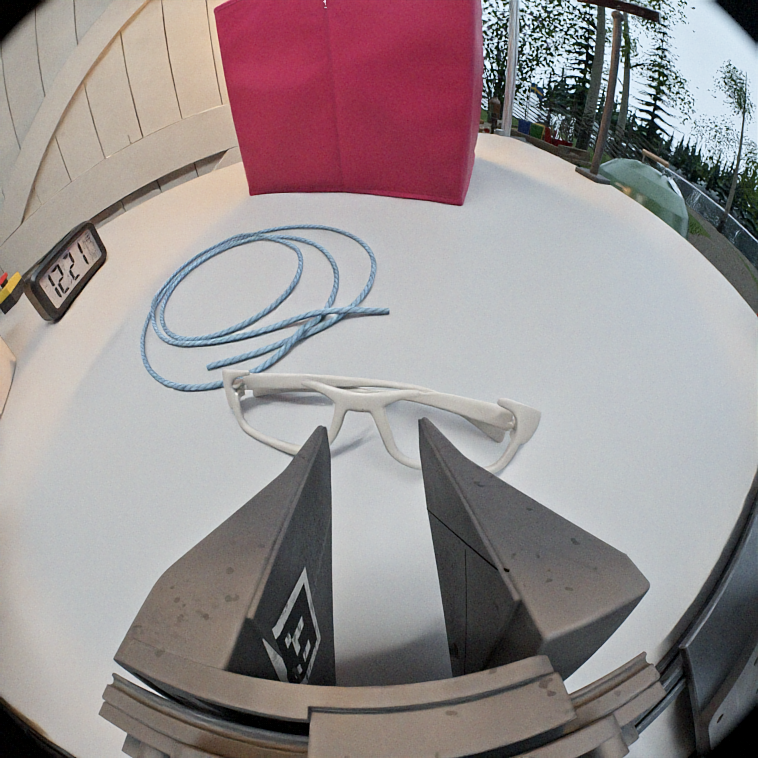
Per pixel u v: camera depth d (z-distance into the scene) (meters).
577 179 0.401
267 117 0.235
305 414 0.147
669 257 0.255
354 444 0.137
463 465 0.067
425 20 0.125
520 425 0.109
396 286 0.201
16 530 0.084
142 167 0.464
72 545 0.094
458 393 0.151
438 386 0.154
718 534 0.079
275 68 0.185
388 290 0.198
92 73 0.185
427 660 0.080
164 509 0.116
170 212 0.352
